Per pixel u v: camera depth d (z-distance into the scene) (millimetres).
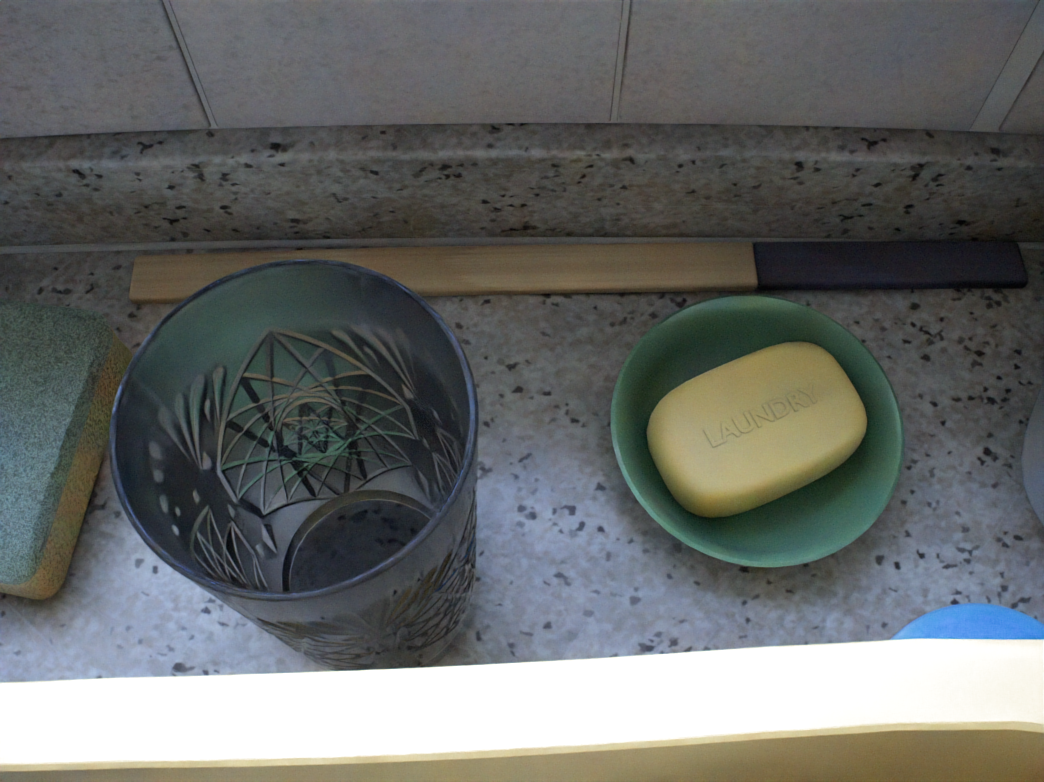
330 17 347
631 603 386
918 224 437
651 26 352
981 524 397
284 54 363
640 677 206
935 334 432
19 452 373
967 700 203
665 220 436
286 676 209
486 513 400
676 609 385
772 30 352
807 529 389
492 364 426
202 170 402
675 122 399
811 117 395
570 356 428
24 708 202
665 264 439
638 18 348
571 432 414
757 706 203
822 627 381
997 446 411
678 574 390
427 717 203
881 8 341
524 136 399
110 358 401
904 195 418
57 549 376
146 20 344
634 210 430
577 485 405
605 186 415
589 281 435
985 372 424
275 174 405
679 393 387
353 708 203
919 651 208
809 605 385
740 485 372
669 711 203
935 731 202
